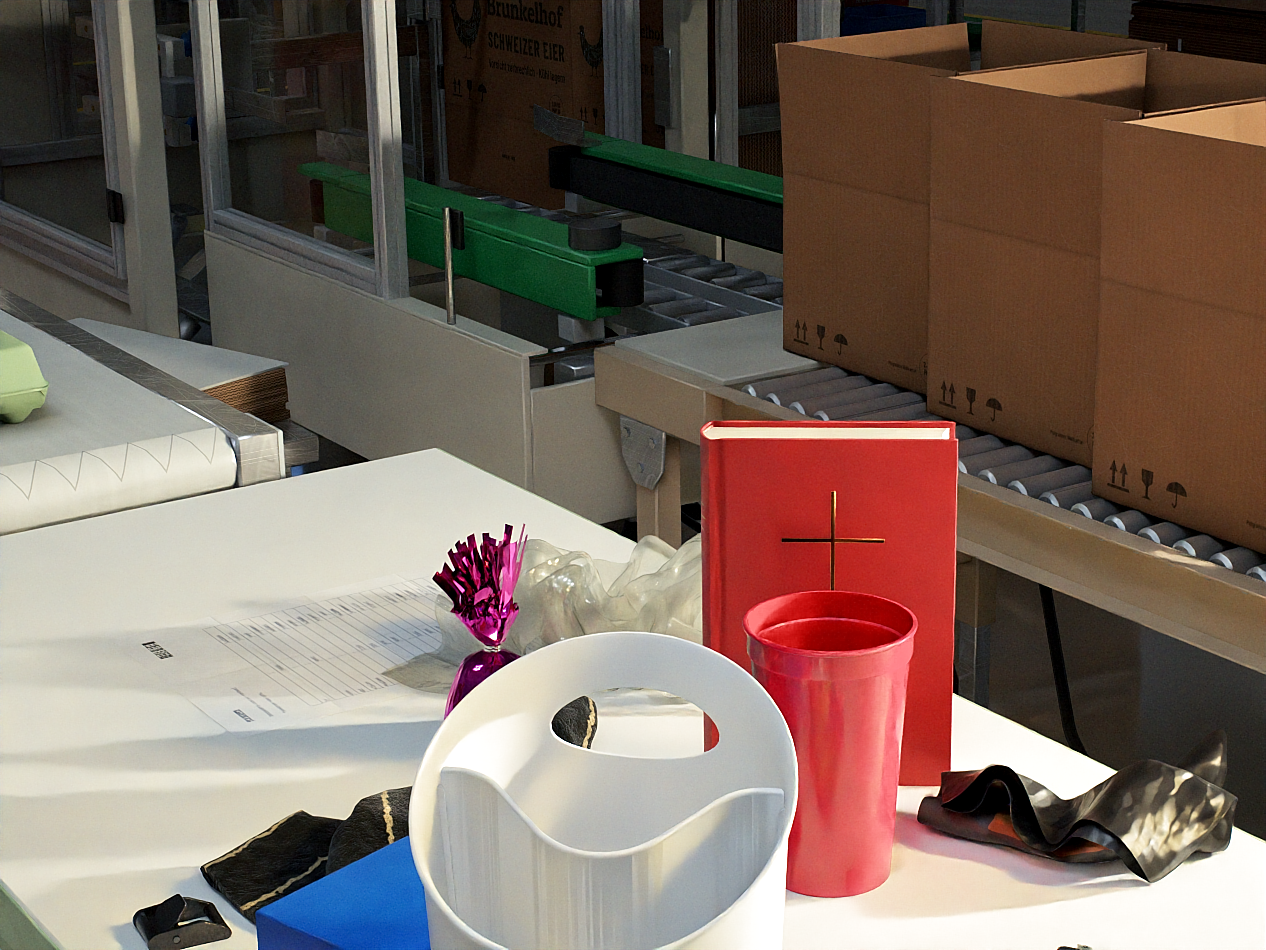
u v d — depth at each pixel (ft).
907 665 4.185
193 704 5.134
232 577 5.885
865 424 4.583
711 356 9.993
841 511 4.520
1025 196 8.425
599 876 3.258
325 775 4.778
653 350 10.105
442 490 6.510
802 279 9.848
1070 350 8.379
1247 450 7.510
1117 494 8.029
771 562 4.562
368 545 6.092
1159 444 7.821
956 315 8.862
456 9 16.194
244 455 6.744
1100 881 4.287
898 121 9.143
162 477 6.624
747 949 3.196
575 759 3.551
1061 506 8.149
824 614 4.354
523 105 15.701
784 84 9.676
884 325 9.460
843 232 9.569
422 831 3.309
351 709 5.089
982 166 8.585
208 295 13.755
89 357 7.599
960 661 11.451
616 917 3.275
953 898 4.237
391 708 5.093
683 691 3.499
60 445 6.639
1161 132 7.540
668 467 10.043
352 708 5.094
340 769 4.804
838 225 9.587
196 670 5.314
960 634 11.413
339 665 5.326
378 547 6.076
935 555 4.531
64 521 6.519
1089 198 8.158
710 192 11.932
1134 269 7.768
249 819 4.594
